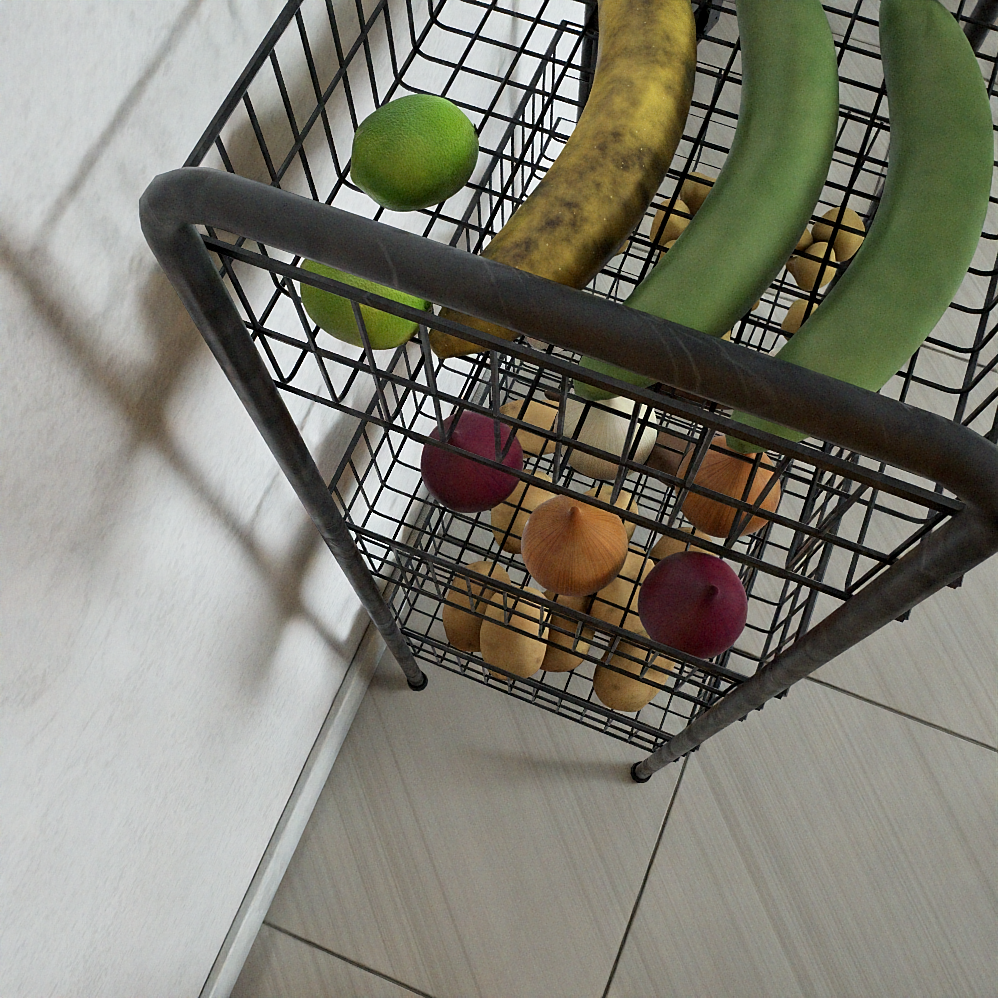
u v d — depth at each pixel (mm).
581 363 406
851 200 1297
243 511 607
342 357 377
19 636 419
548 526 662
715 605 635
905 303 391
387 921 1009
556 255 407
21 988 542
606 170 413
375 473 855
